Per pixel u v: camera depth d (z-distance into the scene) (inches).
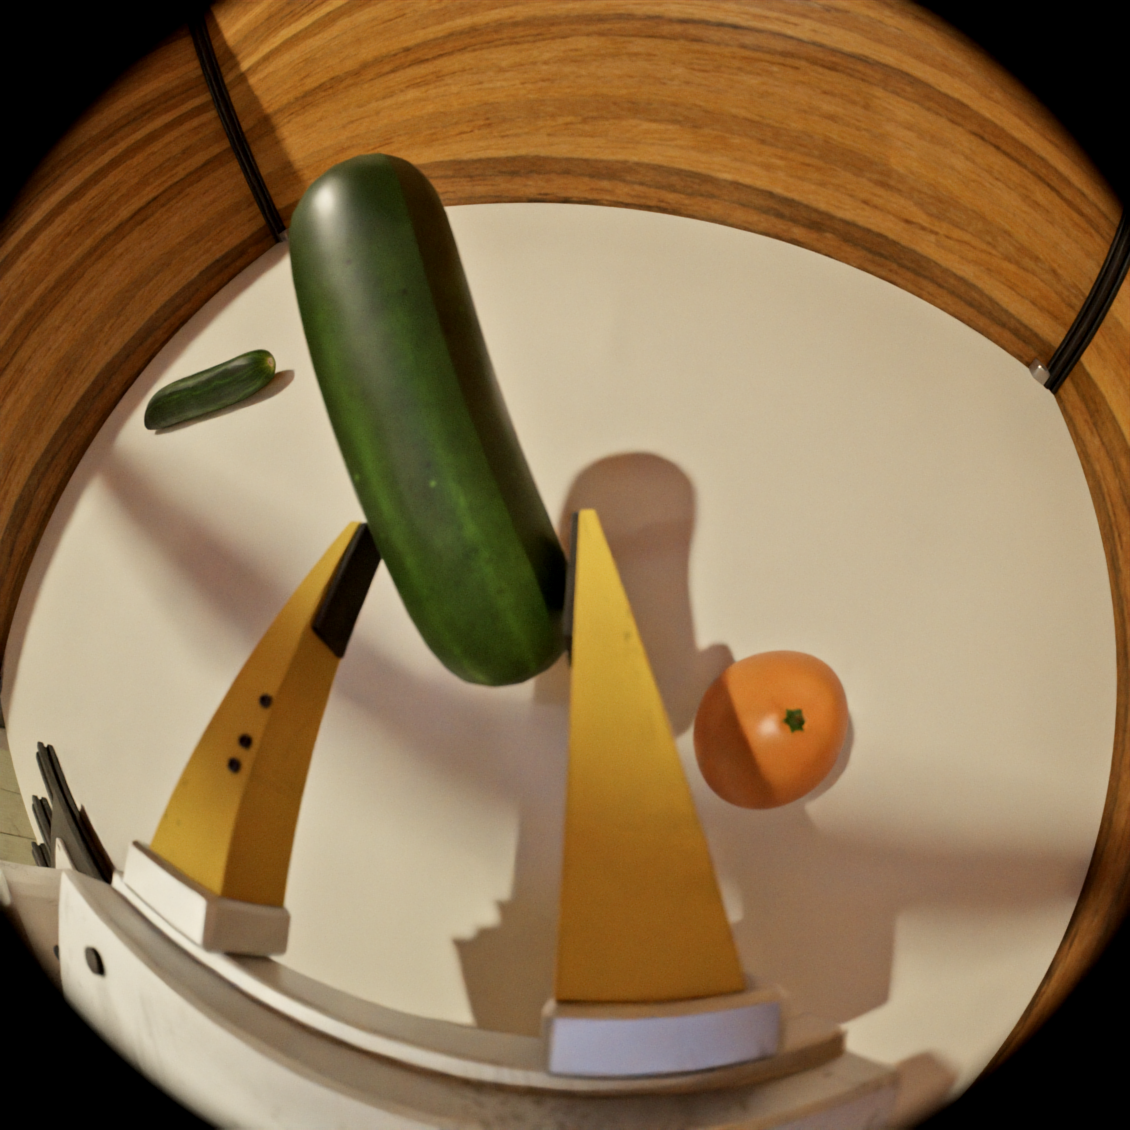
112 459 10.92
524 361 9.08
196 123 7.12
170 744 5.91
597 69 7.62
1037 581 5.66
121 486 9.84
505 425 3.68
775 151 8.51
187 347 13.69
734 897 4.51
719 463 7.47
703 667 6.01
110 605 7.62
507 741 5.81
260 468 8.69
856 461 7.29
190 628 7.03
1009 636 5.36
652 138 9.92
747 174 9.87
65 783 5.08
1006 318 8.10
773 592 6.37
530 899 4.79
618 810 2.01
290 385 10.00
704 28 4.82
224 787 2.04
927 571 6.18
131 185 6.54
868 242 9.77
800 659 4.29
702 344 8.94
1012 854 3.48
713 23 4.50
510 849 5.14
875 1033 2.53
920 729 5.09
